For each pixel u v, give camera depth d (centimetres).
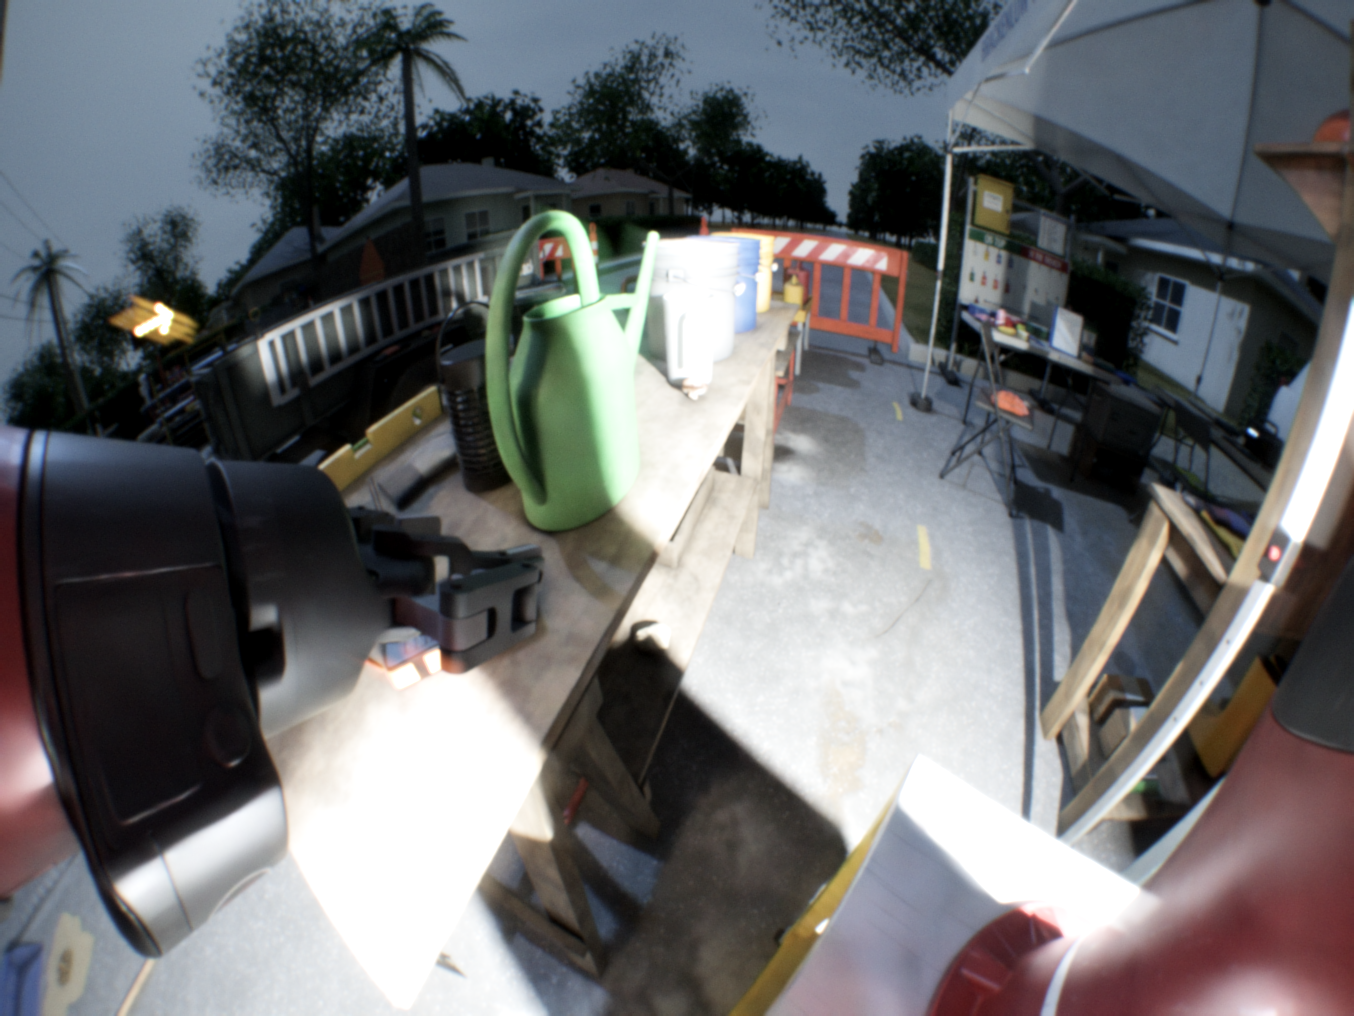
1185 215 140.0
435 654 30.8
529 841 43.1
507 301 34.3
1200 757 54.5
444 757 25.6
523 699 30.8
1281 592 23.2
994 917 18.0
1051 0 57.5
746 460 160.4
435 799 22.9
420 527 20.9
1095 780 64.6
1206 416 152.4
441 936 16.3
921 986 16.0
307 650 7.7
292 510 8.0
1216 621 36.9
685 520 127.1
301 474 9.1
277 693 6.6
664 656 97.8
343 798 20.5
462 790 23.9
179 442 273.3
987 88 181.9
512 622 16.0
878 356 399.3
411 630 12.0
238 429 98.1
